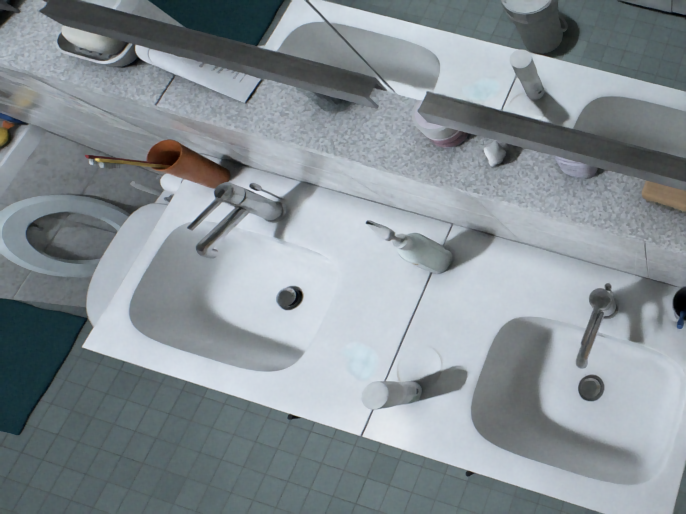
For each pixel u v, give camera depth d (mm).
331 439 1579
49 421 1589
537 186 589
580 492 754
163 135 844
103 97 686
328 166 706
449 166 596
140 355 806
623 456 875
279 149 688
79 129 1068
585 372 929
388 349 811
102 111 784
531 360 928
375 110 616
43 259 1316
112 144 1156
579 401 914
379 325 822
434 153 600
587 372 929
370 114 615
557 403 912
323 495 1534
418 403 788
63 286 1391
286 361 900
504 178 592
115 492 1533
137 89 622
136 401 1607
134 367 1637
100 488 1536
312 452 1568
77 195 1365
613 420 905
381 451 1570
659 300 837
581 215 579
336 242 861
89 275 1429
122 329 818
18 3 657
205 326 929
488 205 656
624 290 841
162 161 816
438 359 807
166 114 677
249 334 939
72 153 1330
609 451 881
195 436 1579
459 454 768
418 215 876
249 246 976
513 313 830
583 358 714
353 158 598
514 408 900
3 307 1679
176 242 883
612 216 579
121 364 1639
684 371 806
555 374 927
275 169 855
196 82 609
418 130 609
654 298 837
